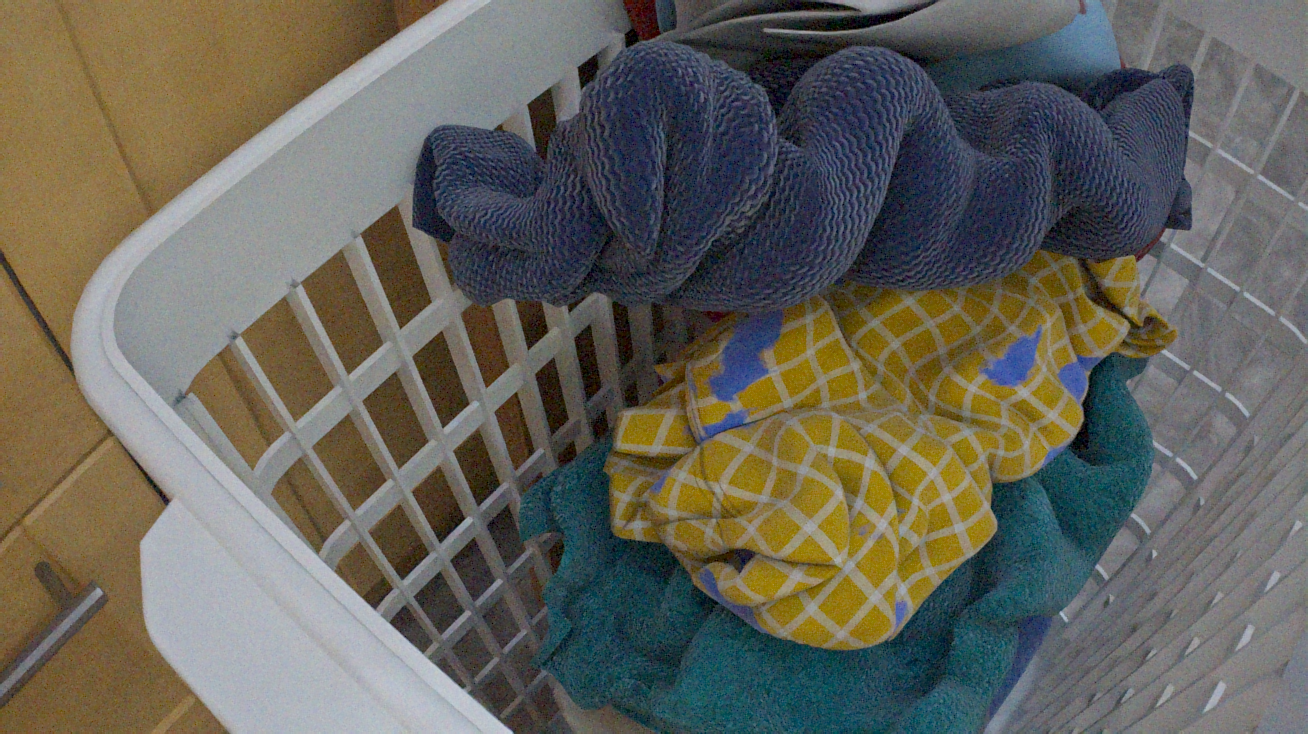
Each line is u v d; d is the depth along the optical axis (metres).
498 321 0.483
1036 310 0.427
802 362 0.413
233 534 0.251
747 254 0.311
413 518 0.499
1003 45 0.398
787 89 0.395
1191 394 0.979
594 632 0.457
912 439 0.384
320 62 0.446
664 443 0.424
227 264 0.333
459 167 0.354
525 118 0.406
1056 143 0.321
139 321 0.308
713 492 0.390
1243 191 0.482
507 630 0.871
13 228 0.354
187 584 0.244
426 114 0.370
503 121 0.417
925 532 0.376
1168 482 0.927
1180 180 0.390
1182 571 0.515
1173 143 0.378
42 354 0.397
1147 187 0.342
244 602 0.244
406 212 0.395
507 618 0.877
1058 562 0.430
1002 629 0.425
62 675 0.510
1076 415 0.407
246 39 0.405
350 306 0.558
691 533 0.393
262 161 0.321
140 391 0.275
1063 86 0.465
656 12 0.429
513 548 0.911
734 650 0.407
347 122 0.342
